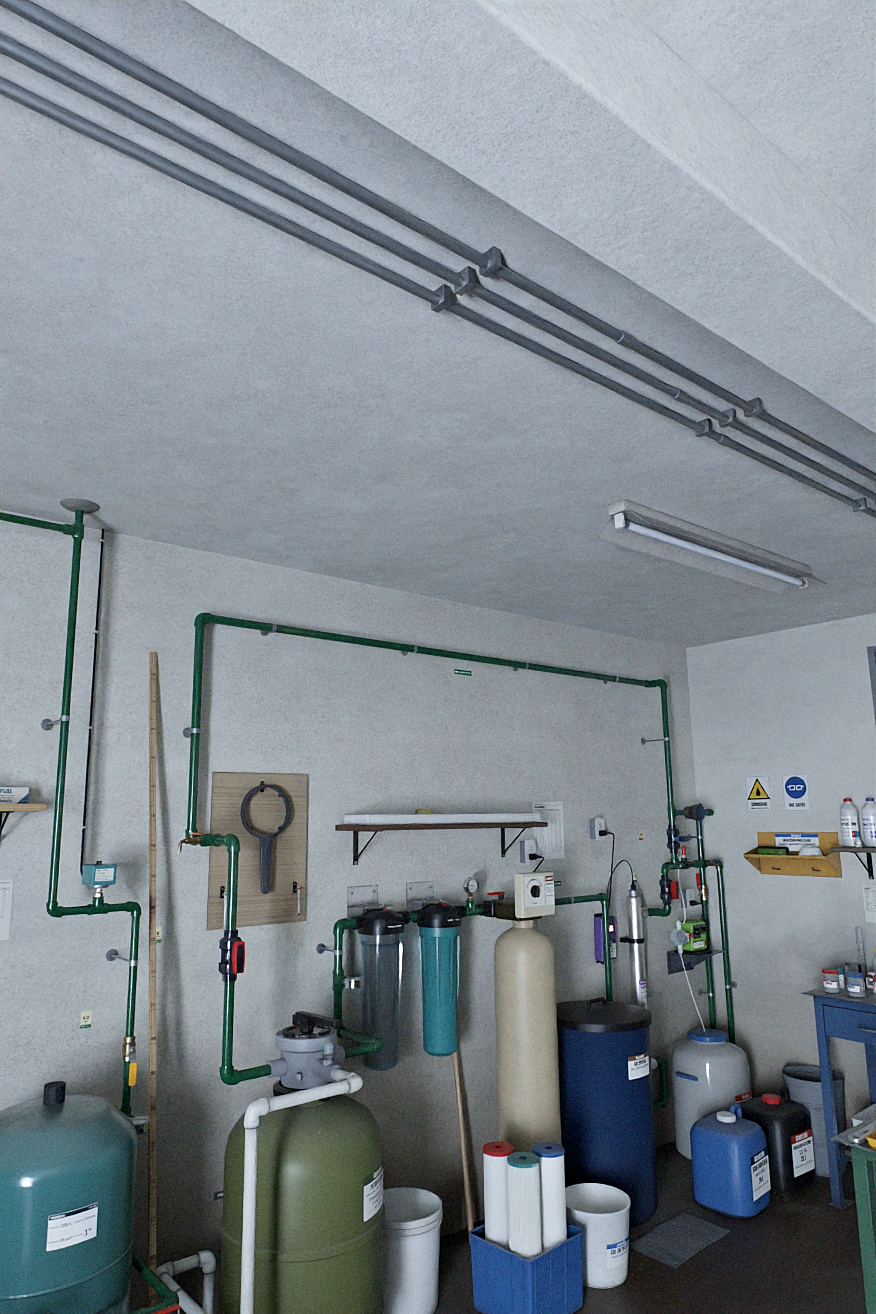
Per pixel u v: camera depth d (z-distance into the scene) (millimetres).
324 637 3408
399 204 1416
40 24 1052
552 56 946
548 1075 3408
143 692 2983
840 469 2526
